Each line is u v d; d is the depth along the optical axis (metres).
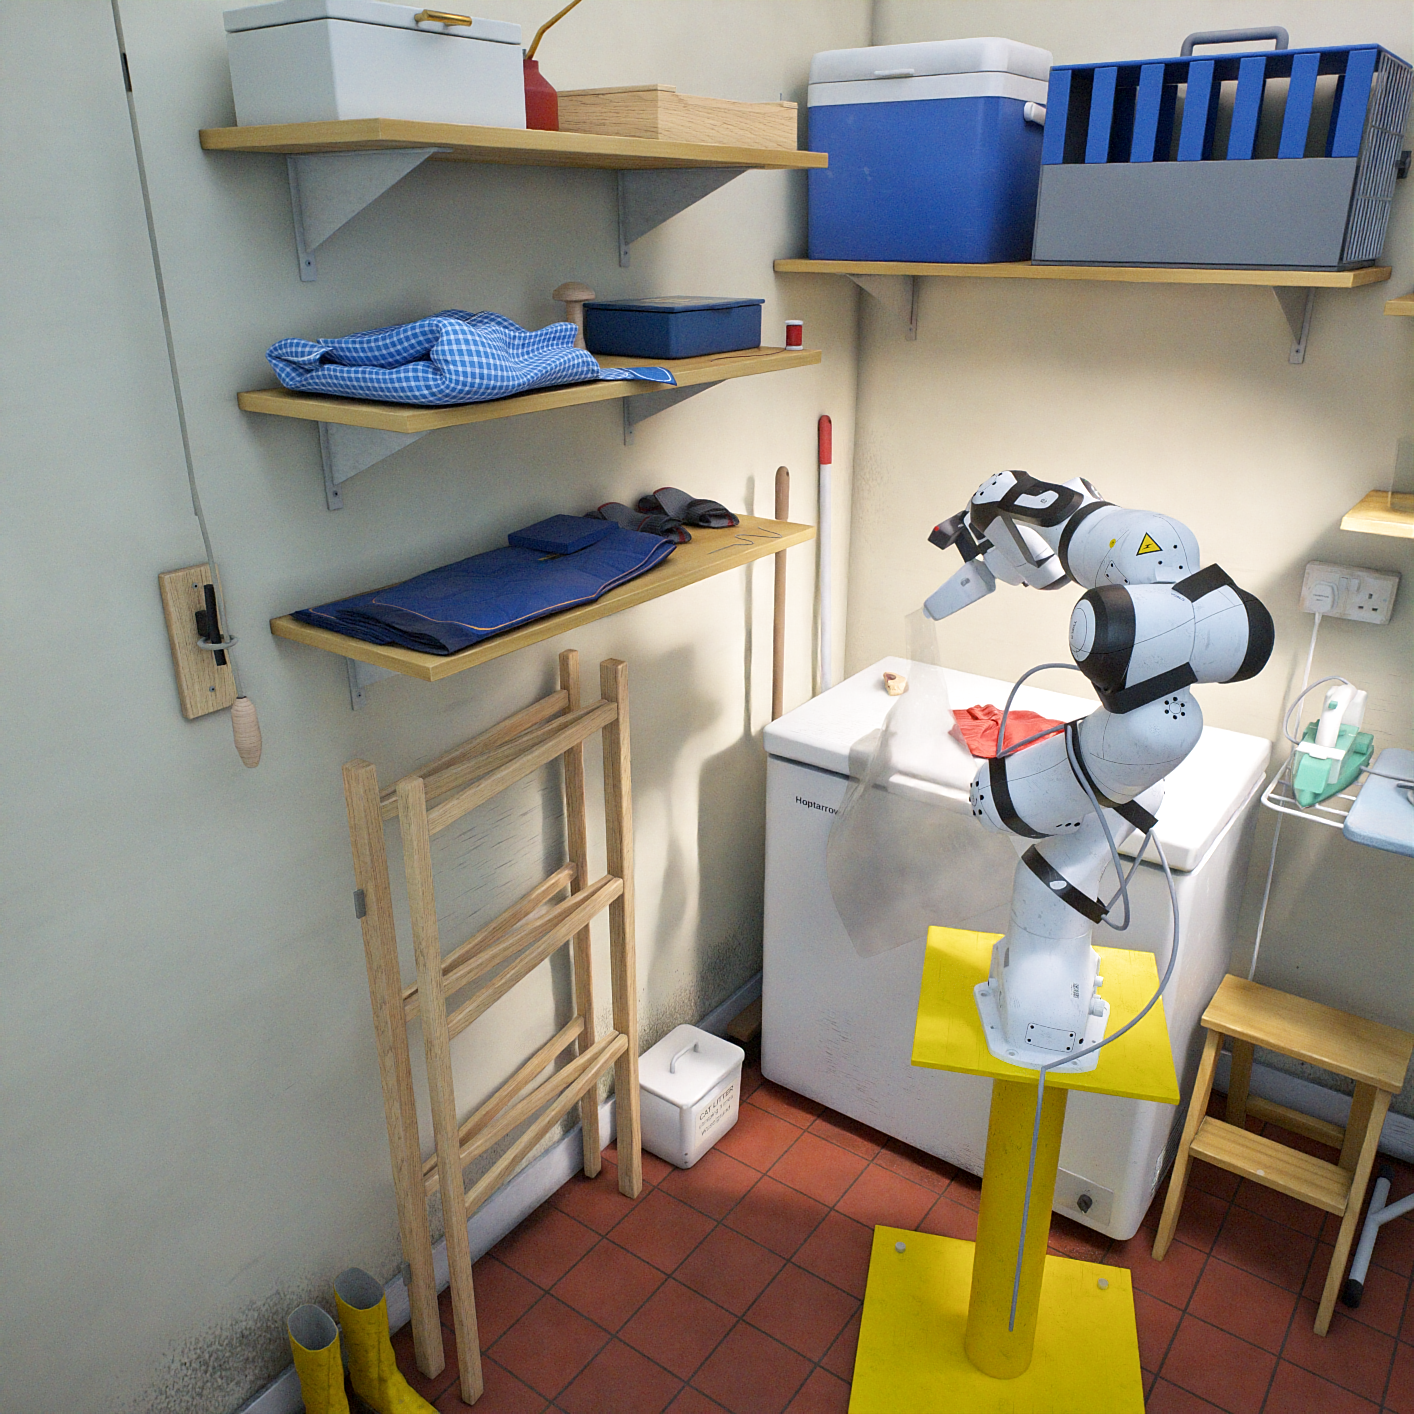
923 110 2.014
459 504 1.752
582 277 1.853
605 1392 1.927
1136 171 1.845
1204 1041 2.329
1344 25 1.909
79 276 1.255
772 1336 2.024
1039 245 1.963
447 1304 2.083
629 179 1.866
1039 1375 1.941
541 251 1.772
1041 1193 1.794
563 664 1.959
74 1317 1.529
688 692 2.338
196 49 1.301
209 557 1.382
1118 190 1.868
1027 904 1.627
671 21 1.887
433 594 1.560
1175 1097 1.539
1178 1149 2.160
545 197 1.755
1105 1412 1.881
